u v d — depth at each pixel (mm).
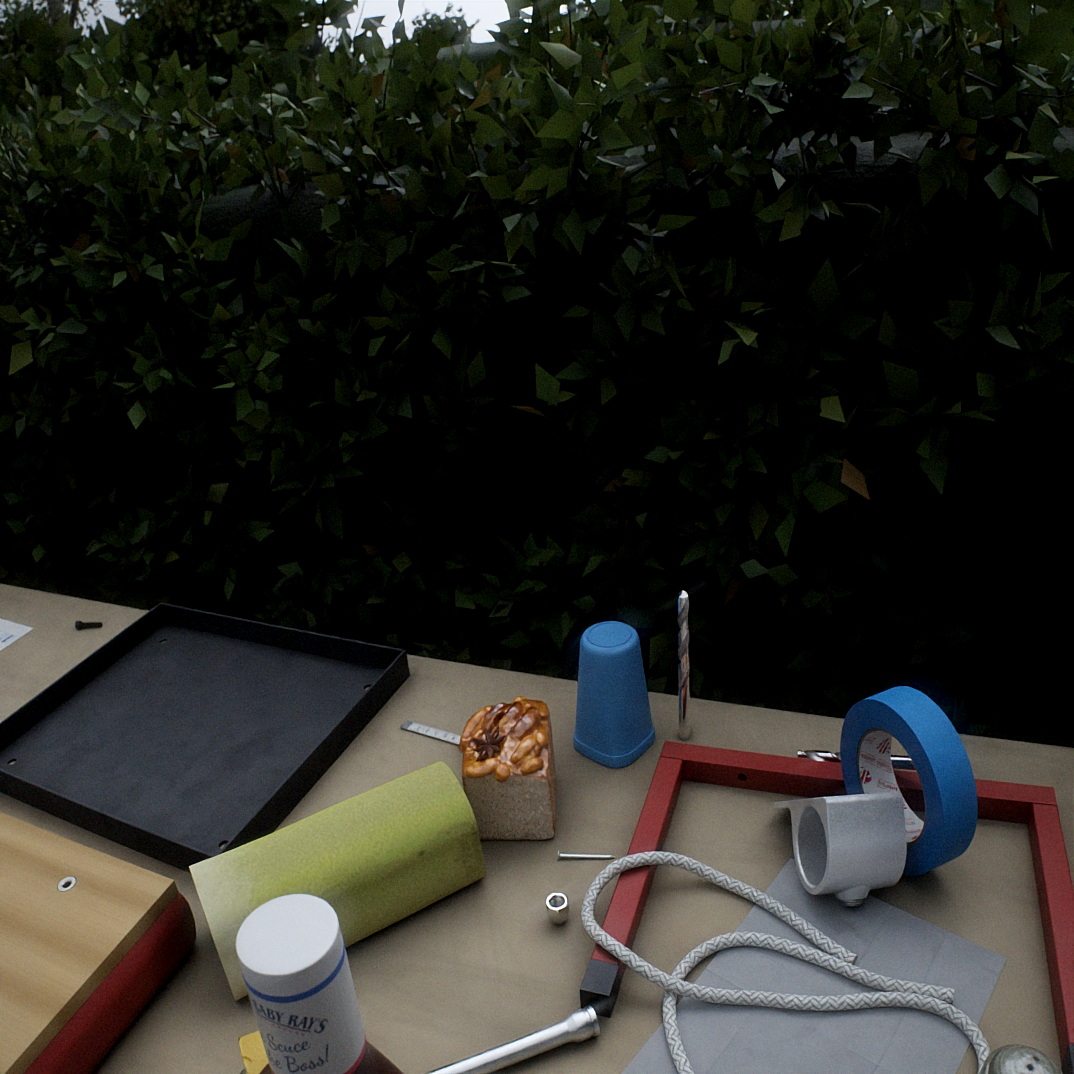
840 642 1041
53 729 886
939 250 834
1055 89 723
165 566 1328
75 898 595
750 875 648
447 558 1211
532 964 599
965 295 841
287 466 1056
